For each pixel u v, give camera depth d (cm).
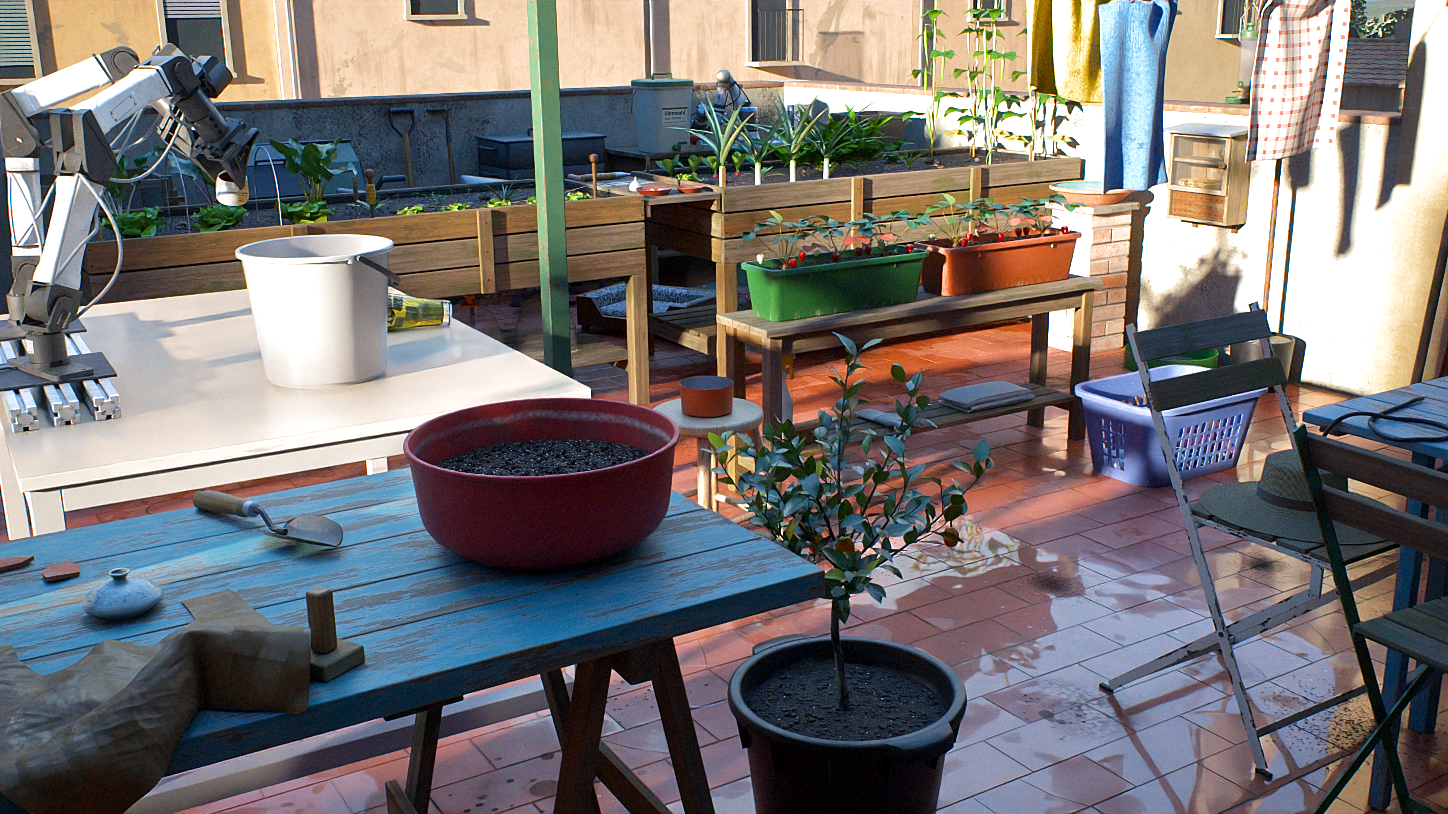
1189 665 312.7
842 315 414.2
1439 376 475.6
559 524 167.0
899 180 569.3
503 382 252.5
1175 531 393.2
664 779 268.6
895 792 220.4
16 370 246.2
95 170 244.6
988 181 595.2
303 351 246.4
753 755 228.7
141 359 272.9
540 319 679.4
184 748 135.1
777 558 177.9
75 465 207.9
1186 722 287.8
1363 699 296.4
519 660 153.2
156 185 585.8
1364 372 521.9
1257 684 303.6
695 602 164.9
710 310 604.2
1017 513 408.9
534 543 167.5
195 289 431.2
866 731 226.4
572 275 499.6
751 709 234.1
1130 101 387.2
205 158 274.8
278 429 225.0
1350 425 241.9
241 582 172.3
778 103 818.5
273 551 182.3
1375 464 200.4
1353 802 258.0
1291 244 540.4
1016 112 657.2
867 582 204.6
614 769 224.2
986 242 456.9
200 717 139.0
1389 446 467.3
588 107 754.5
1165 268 595.4
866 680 243.2
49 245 243.9
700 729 287.2
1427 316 473.6
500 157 693.8
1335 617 336.5
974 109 656.4
